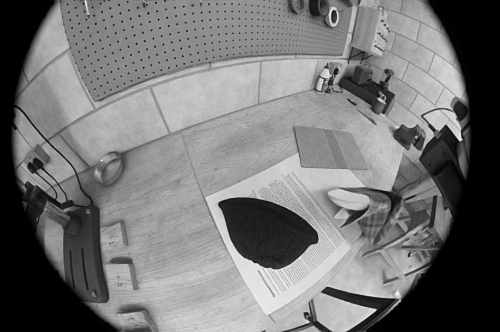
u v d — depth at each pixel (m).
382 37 0.568
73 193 0.286
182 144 0.499
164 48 0.317
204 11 0.299
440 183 0.054
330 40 0.599
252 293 0.177
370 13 0.466
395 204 0.174
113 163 0.406
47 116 0.178
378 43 0.623
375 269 0.512
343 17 0.517
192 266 0.219
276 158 0.448
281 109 0.659
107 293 0.098
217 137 0.524
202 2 0.277
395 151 0.430
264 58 0.533
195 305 0.148
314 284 0.175
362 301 0.132
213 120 0.601
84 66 0.203
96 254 0.162
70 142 0.284
